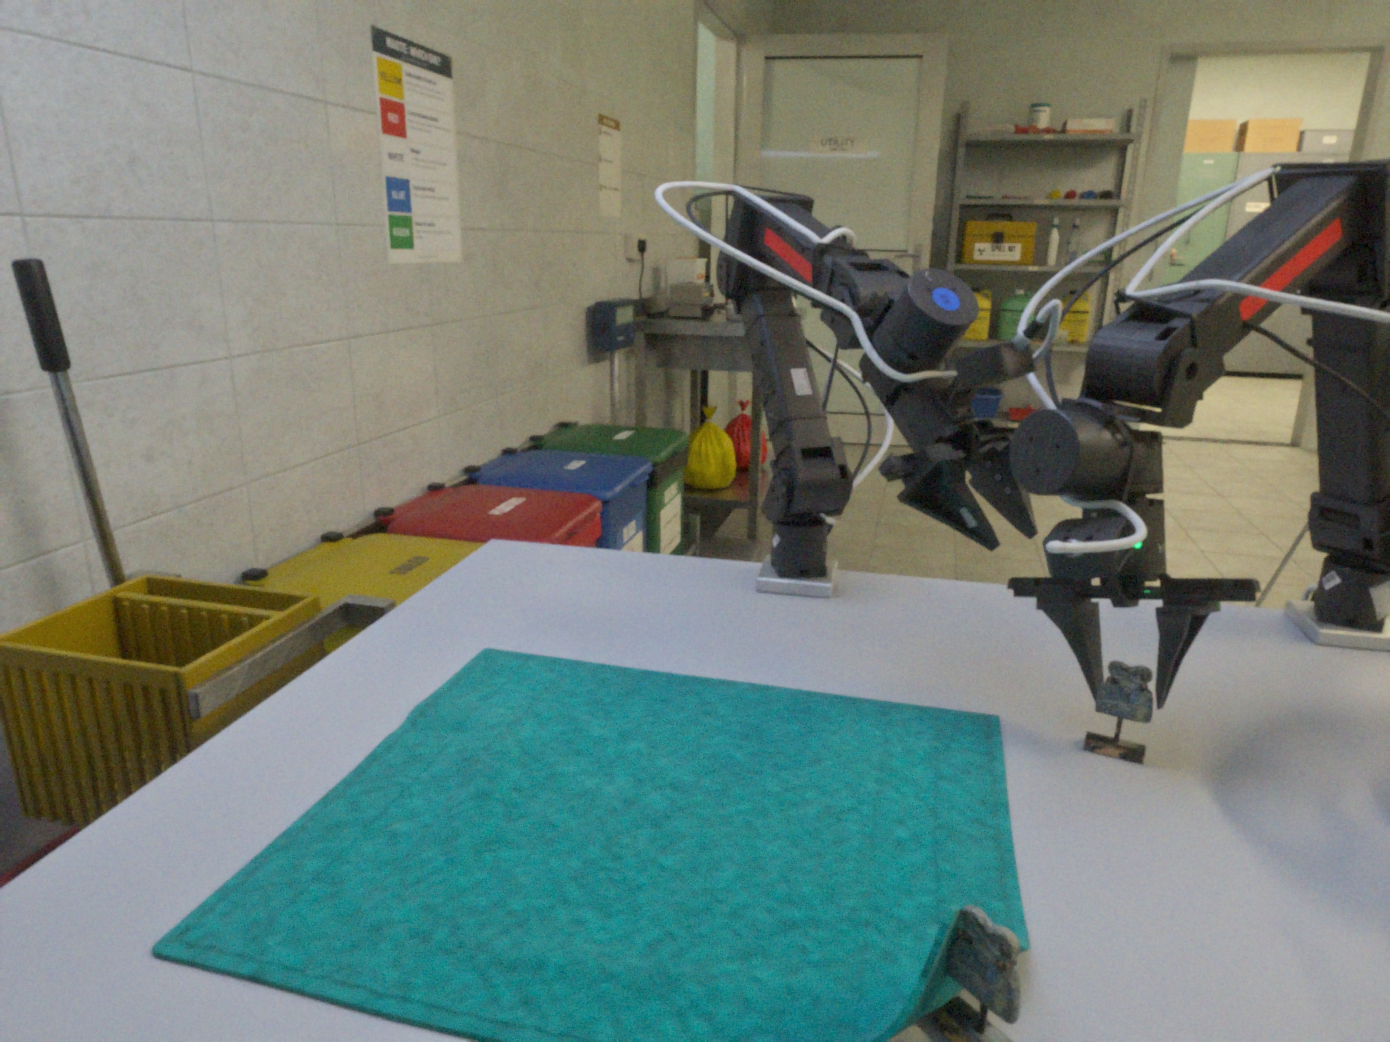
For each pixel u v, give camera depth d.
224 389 1.395
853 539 3.486
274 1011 0.450
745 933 0.501
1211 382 0.667
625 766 0.658
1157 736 0.718
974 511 0.717
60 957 0.481
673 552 2.613
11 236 1.054
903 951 0.491
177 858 0.559
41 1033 0.436
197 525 1.366
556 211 2.539
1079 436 0.623
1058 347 5.008
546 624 0.905
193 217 1.308
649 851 0.567
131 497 1.246
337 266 1.632
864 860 0.562
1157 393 0.642
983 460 0.782
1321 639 0.886
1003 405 5.552
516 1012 0.448
